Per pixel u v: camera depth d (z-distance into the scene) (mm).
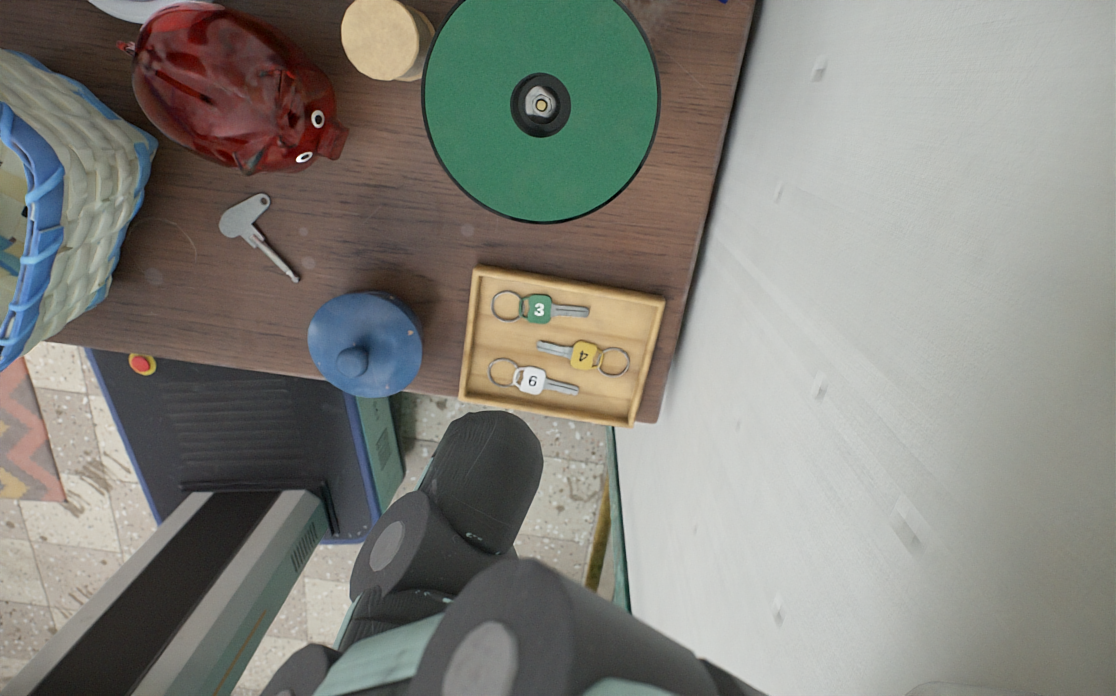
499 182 263
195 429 1145
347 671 72
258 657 1778
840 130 248
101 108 370
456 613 62
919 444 169
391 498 1298
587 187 262
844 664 191
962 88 172
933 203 178
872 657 177
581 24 237
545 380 461
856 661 185
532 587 56
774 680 239
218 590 936
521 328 447
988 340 148
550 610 53
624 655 53
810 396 242
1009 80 153
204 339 466
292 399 1110
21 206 426
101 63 388
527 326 446
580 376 461
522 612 55
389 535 116
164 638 855
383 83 386
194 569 982
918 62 196
